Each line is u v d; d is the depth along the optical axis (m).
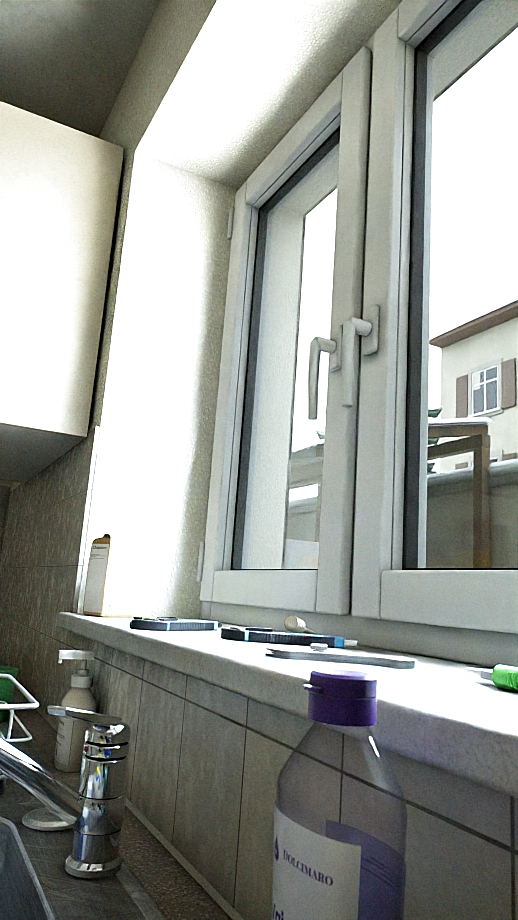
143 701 0.838
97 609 1.172
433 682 0.515
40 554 1.670
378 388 0.909
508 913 0.329
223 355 1.437
